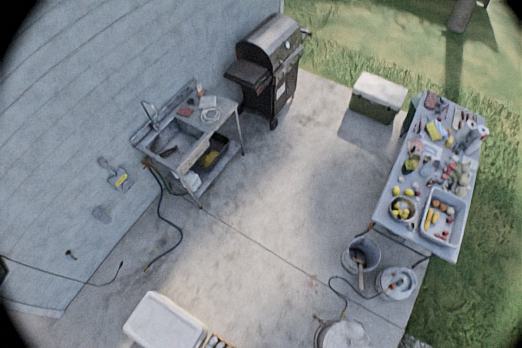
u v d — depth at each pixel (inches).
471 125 89.67
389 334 90.49
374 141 133.13
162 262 103.99
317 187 120.35
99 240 96.41
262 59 104.72
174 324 79.96
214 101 99.13
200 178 112.15
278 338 90.73
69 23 52.69
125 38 68.07
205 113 96.42
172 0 74.90
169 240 108.48
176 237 109.12
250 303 96.63
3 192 55.61
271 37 103.59
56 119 61.53
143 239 108.62
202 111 97.34
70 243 83.72
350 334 66.56
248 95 129.27
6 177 55.20
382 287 89.28
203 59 101.65
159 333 78.51
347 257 93.31
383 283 88.94
